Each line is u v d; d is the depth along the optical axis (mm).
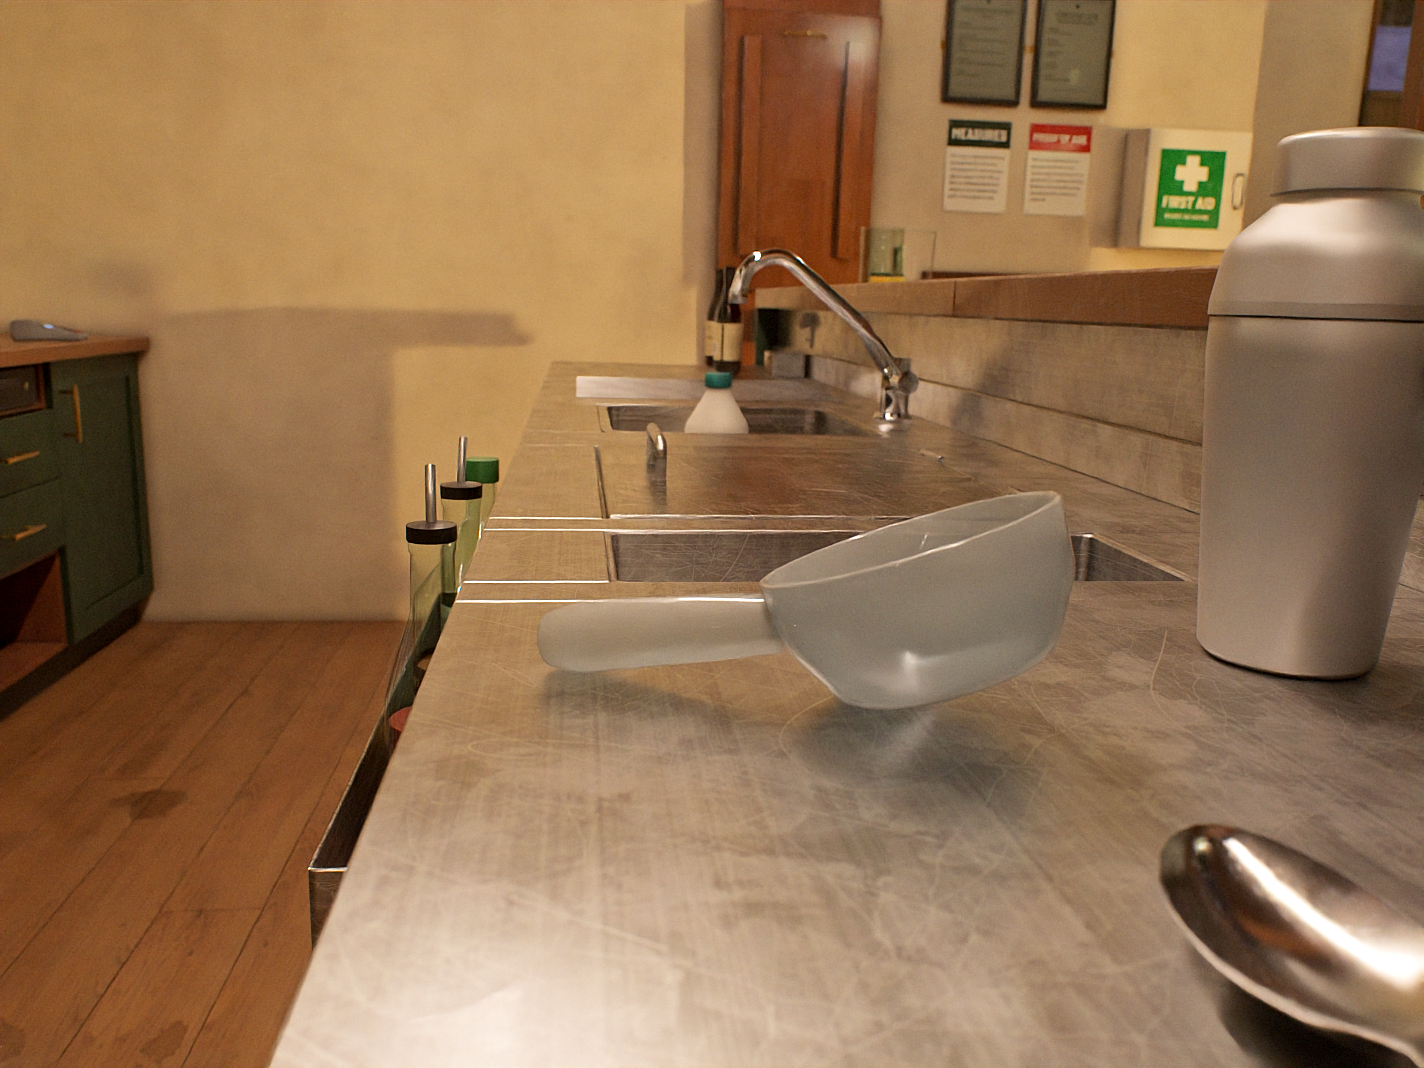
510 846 313
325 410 3513
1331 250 437
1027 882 301
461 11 3326
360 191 3395
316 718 2812
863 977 256
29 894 1964
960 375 1441
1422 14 3177
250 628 3542
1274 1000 227
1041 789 360
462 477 904
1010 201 3629
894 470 1041
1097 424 1035
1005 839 325
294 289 3430
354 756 2590
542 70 3385
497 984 250
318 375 3490
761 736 397
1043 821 337
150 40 3246
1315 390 446
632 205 3495
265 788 2409
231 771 2490
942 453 1189
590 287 3531
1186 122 3643
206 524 3542
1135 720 424
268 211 3376
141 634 3450
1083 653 505
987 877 303
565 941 267
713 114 3468
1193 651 513
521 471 984
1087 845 323
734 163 3405
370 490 3580
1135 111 3617
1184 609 586
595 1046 230
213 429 3486
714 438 1262
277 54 3292
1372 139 438
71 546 2975
